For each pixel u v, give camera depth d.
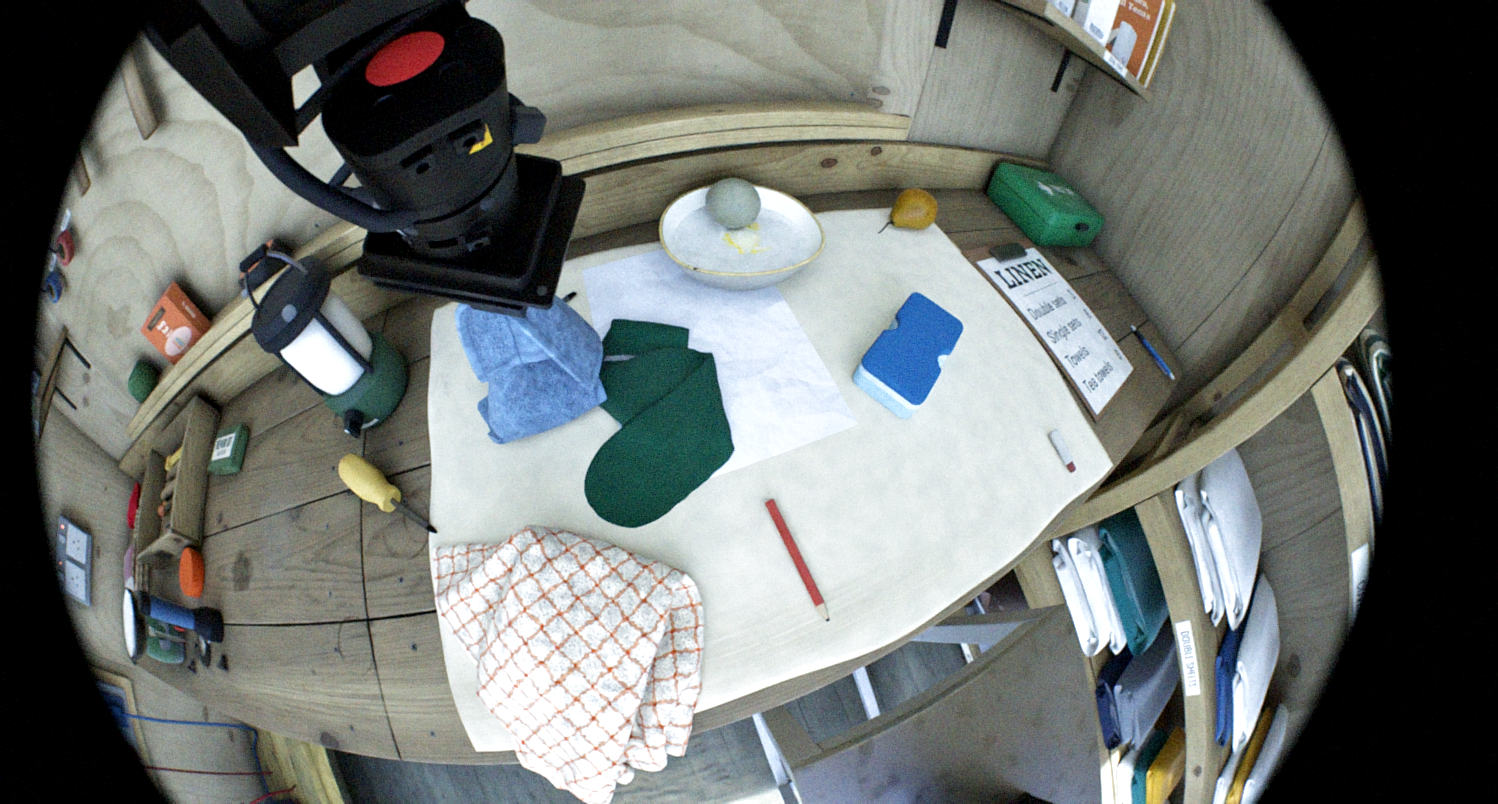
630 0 0.255
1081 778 0.141
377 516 0.293
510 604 0.224
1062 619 0.249
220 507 0.256
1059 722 0.191
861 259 0.475
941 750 0.204
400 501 0.304
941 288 0.455
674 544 0.299
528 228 0.163
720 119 0.330
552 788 0.713
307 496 0.293
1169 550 0.279
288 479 0.299
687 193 0.447
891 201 0.561
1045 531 0.292
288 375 0.380
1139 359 0.416
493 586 0.248
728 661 0.252
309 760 0.319
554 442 0.342
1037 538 0.290
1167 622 0.411
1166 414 0.466
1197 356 0.370
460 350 0.395
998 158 0.560
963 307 0.440
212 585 0.193
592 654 0.217
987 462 0.333
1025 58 0.373
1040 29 0.291
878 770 0.202
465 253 0.133
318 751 0.376
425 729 0.196
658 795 0.732
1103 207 0.511
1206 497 0.246
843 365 0.388
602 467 0.329
